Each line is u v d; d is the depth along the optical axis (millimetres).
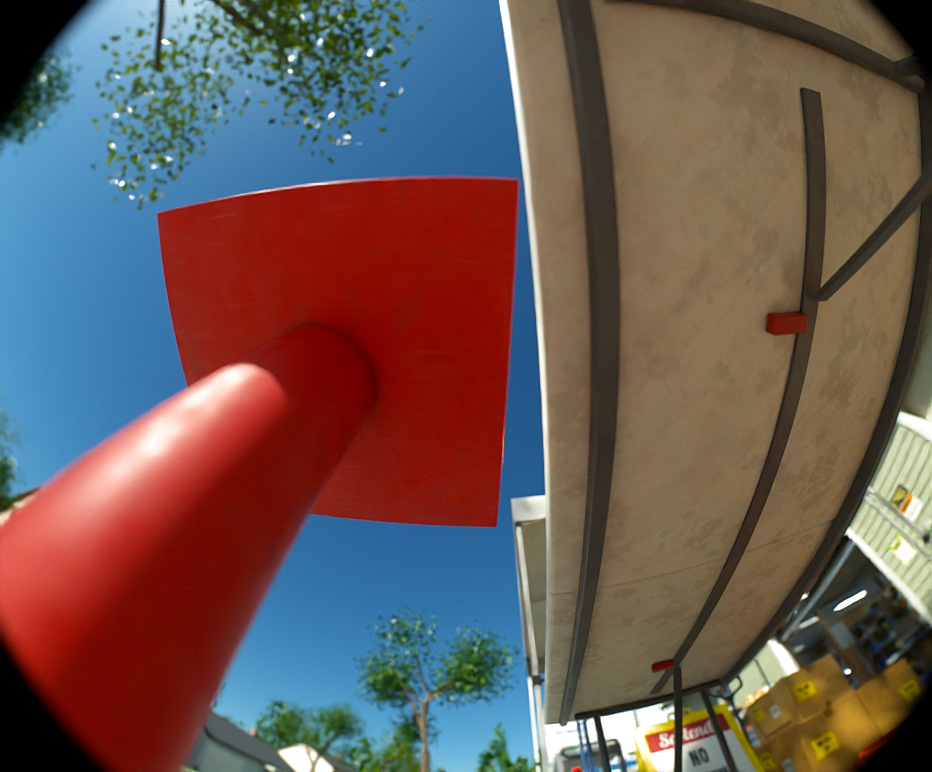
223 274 318
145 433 131
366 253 315
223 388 188
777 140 247
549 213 291
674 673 639
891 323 317
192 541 111
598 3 207
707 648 645
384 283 327
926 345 1852
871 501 2453
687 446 389
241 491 149
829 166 249
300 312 337
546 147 268
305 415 226
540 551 2863
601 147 245
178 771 58
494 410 380
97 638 58
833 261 292
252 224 299
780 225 282
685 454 393
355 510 441
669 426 377
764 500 426
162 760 53
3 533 54
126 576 79
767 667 3716
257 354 248
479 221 305
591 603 474
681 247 299
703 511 435
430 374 364
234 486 146
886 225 181
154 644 74
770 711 1217
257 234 303
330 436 250
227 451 154
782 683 1202
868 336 327
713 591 518
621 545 455
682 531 450
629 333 334
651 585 502
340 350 317
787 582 547
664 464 398
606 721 3942
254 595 138
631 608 529
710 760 967
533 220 301
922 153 212
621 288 317
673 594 519
